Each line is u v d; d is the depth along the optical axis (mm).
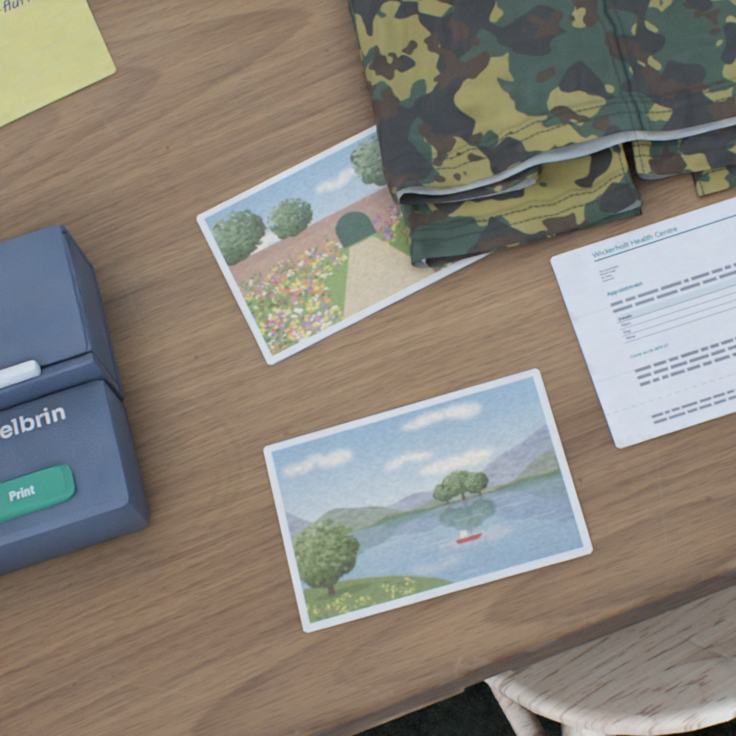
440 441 810
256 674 785
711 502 778
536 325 825
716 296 813
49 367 808
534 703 1055
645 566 772
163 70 915
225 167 887
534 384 812
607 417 800
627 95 847
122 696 792
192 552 812
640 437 793
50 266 824
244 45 912
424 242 839
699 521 776
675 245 826
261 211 872
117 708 790
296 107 893
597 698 1046
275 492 815
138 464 833
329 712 772
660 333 811
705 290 815
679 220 830
